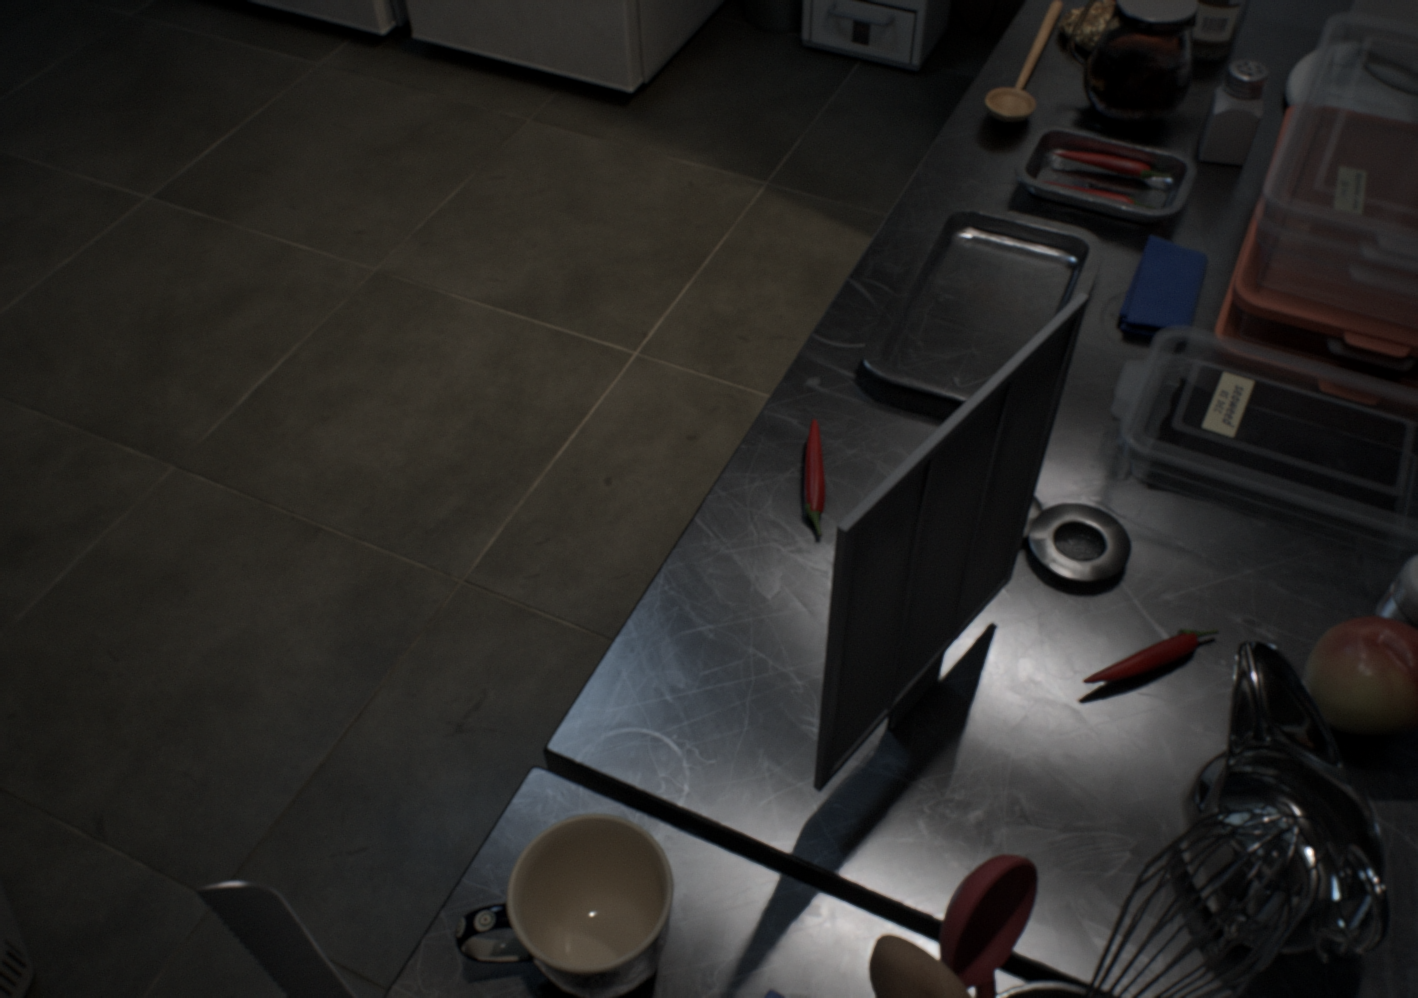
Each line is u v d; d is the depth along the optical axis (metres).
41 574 2.056
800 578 0.947
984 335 1.120
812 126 2.869
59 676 1.926
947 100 2.931
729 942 0.767
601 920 0.770
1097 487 1.002
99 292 2.523
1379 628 0.824
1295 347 1.092
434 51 3.109
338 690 1.902
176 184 2.760
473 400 2.305
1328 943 0.715
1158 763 0.842
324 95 2.986
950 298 1.153
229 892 0.468
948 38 3.112
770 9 3.093
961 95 2.943
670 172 2.761
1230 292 1.137
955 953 0.538
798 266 2.542
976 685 0.884
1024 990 0.590
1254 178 1.268
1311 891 0.766
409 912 1.674
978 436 0.682
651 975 0.730
